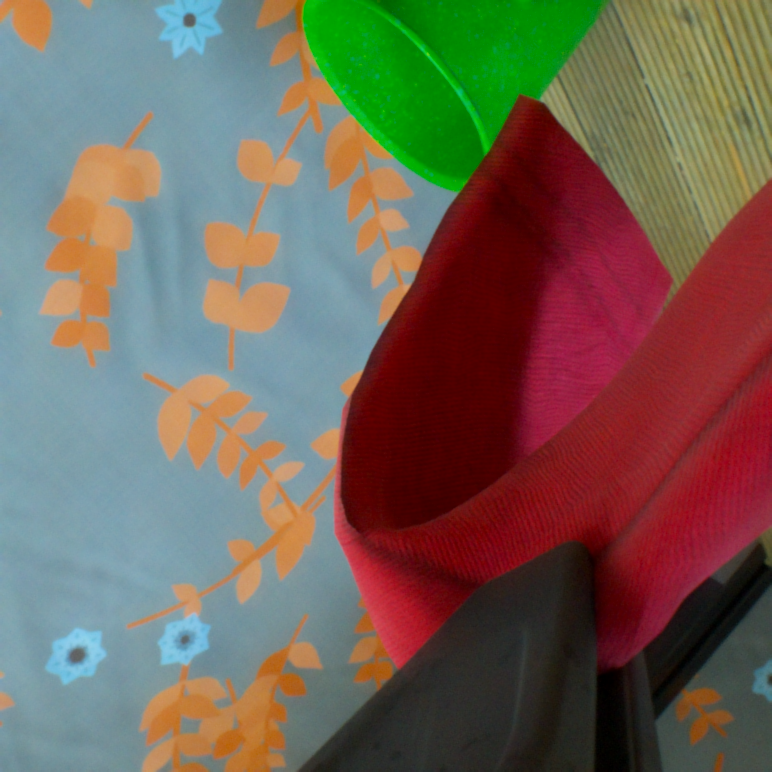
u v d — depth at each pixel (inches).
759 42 15.59
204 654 22.13
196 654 22.03
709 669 28.08
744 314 4.32
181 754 22.57
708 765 26.33
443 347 5.73
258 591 22.34
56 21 17.33
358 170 20.76
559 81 20.49
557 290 6.18
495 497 4.90
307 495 22.26
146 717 21.87
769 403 3.65
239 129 19.37
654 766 3.79
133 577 20.82
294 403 21.50
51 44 17.40
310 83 19.79
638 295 6.61
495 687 3.85
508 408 5.98
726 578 27.69
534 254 6.09
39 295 18.44
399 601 4.67
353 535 4.86
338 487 5.13
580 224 6.29
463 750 3.68
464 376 5.80
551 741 3.33
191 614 21.70
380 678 24.70
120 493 20.20
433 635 4.42
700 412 4.05
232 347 20.50
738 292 4.58
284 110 19.69
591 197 6.36
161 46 18.28
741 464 3.70
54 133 17.82
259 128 19.55
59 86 17.65
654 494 4.09
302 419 21.69
